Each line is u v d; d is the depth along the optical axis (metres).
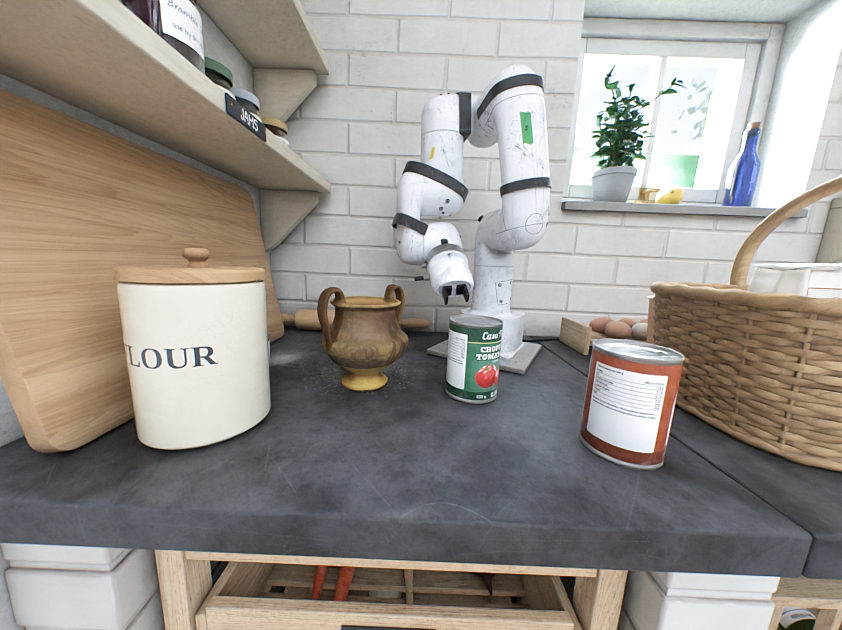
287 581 0.488
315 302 0.800
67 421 0.272
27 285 0.259
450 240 0.530
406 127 0.722
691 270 0.773
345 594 0.460
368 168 0.740
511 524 0.220
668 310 0.421
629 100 0.717
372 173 0.741
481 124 0.508
